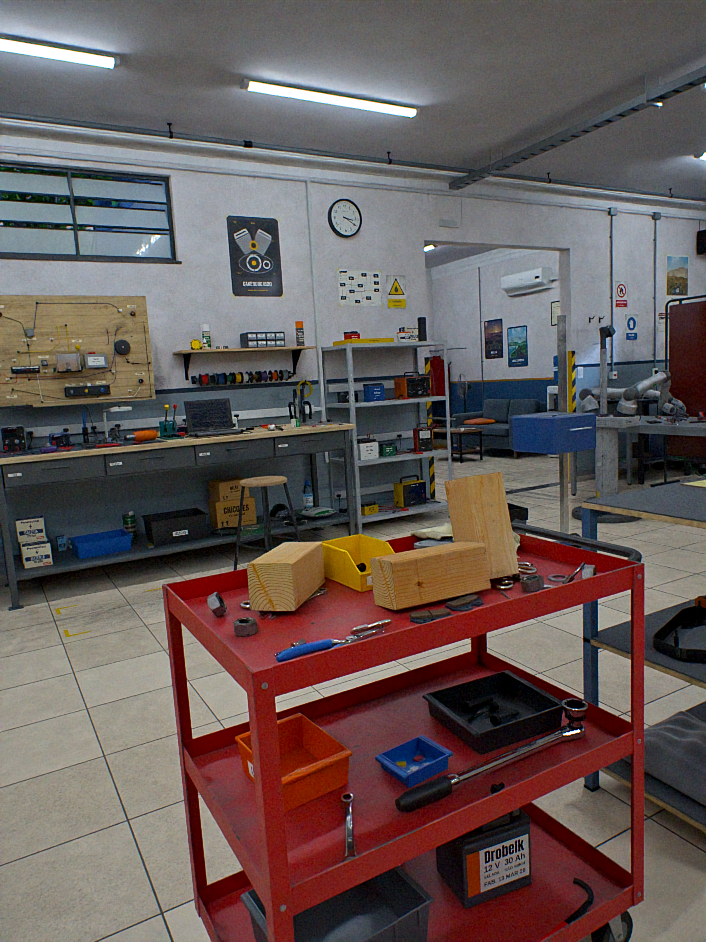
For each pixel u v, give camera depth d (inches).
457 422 400.94
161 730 96.62
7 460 150.97
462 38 141.49
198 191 193.11
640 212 282.61
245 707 102.00
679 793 69.59
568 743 53.73
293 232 208.51
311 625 46.22
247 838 44.76
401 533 208.10
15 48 131.89
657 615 79.78
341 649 38.24
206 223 195.09
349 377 202.55
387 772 51.27
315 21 131.32
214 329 199.19
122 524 191.45
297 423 193.64
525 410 376.17
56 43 133.75
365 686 62.64
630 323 287.37
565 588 46.79
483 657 68.74
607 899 54.66
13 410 175.13
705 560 161.88
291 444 186.41
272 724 36.39
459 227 239.10
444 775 50.45
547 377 374.22
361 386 224.00
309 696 104.30
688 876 63.54
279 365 210.40
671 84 159.10
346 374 222.35
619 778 73.15
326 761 48.34
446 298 443.46
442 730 56.82
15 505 177.47
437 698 59.78
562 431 154.85
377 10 128.70
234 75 152.16
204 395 199.58
